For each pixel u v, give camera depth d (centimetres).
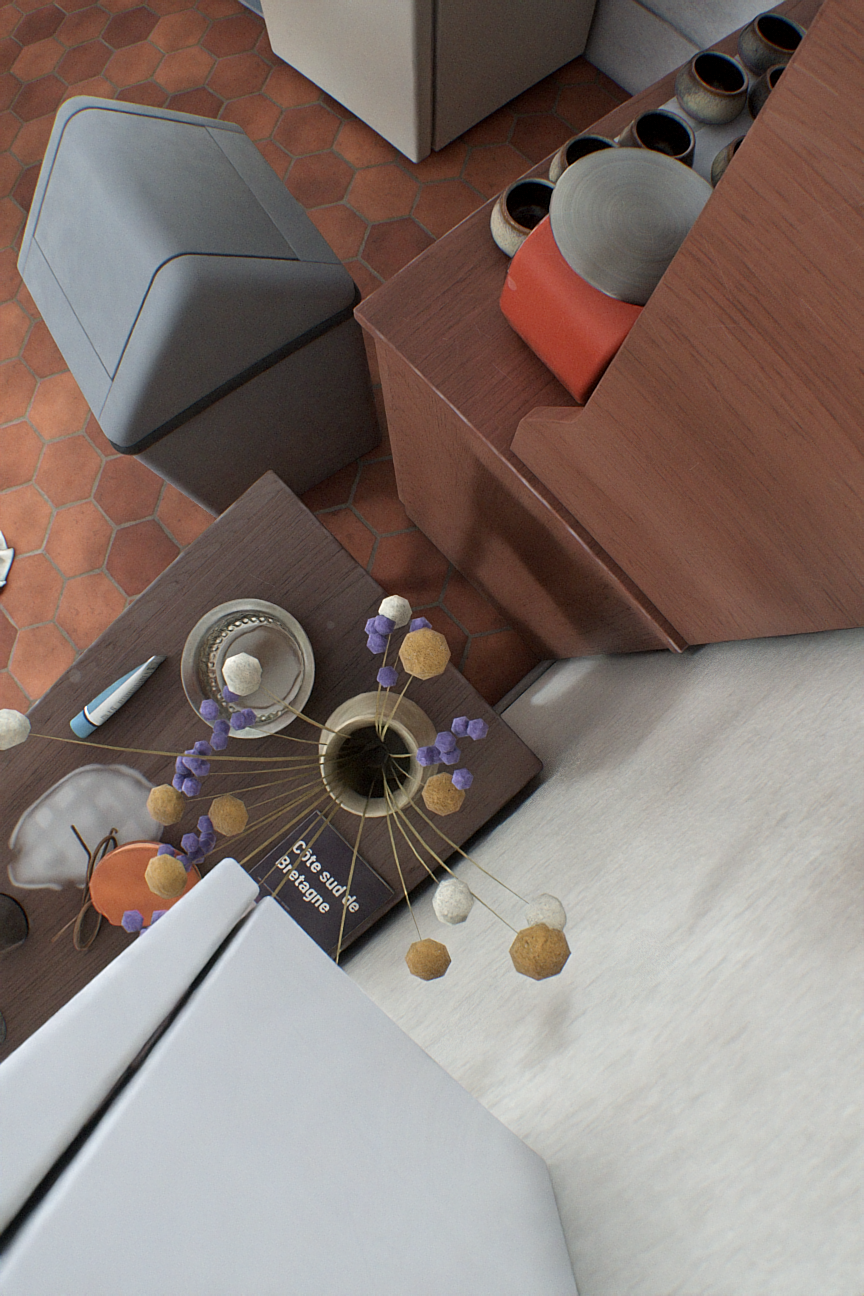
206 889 19.7
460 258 65.8
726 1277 13.5
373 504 151.7
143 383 78.6
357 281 153.6
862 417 25.0
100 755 70.6
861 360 22.8
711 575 48.8
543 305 53.6
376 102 139.2
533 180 60.4
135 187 68.0
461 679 70.4
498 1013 36.5
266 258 77.3
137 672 67.6
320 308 86.0
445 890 29.5
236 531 71.2
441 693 70.3
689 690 57.9
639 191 46.6
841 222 19.0
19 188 156.1
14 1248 6.9
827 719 34.4
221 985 16.3
